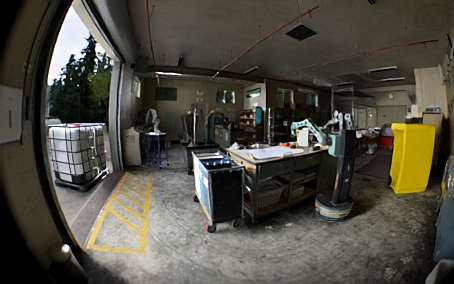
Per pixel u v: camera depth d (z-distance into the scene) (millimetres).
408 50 2478
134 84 5174
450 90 1747
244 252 1230
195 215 1860
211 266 1002
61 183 1412
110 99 2820
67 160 1456
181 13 2354
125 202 1774
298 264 1009
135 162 3406
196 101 7978
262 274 928
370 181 2620
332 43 3375
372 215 1497
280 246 1304
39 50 358
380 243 936
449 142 1869
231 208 1611
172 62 5031
